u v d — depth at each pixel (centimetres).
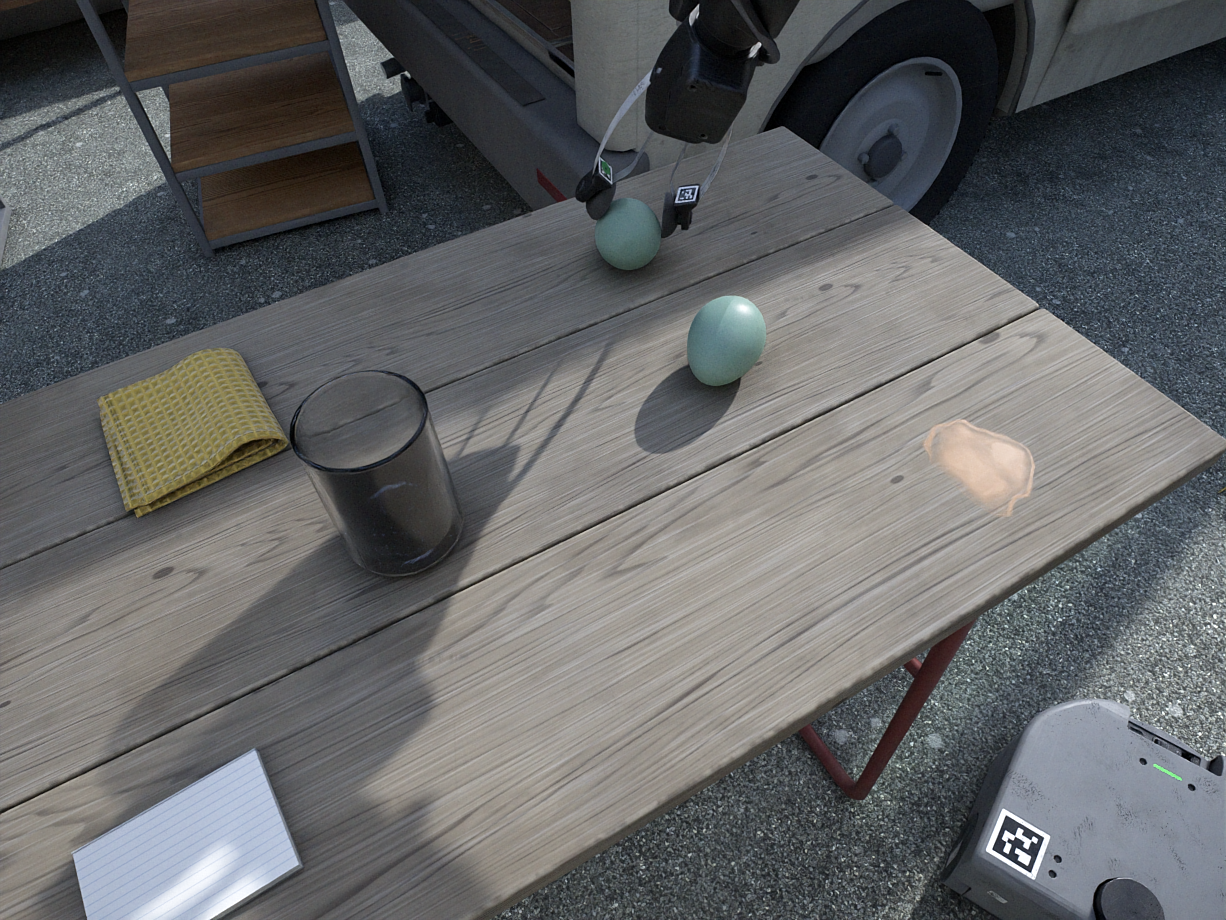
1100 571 135.1
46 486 59.0
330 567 53.6
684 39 50.2
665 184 81.3
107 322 187.1
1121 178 209.8
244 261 200.0
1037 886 91.1
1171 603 130.7
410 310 70.2
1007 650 126.7
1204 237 192.7
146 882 40.8
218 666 49.3
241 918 40.2
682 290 70.6
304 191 207.6
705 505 55.7
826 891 106.0
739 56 50.1
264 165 216.9
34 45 294.3
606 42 113.8
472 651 49.4
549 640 49.6
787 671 47.8
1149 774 98.3
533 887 41.8
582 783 44.1
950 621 49.5
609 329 67.6
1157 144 220.2
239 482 58.5
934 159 172.7
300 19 178.0
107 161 235.3
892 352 64.6
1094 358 63.4
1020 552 52.3
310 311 70.6
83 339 183.5
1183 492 144.8
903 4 138.0
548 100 140.1
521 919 105.2
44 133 248.8
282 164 216.8
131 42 174.7
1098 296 179.9
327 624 50.9
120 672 49.2
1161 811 95.5
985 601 50.3
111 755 46.0
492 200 212.7
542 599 51.5
